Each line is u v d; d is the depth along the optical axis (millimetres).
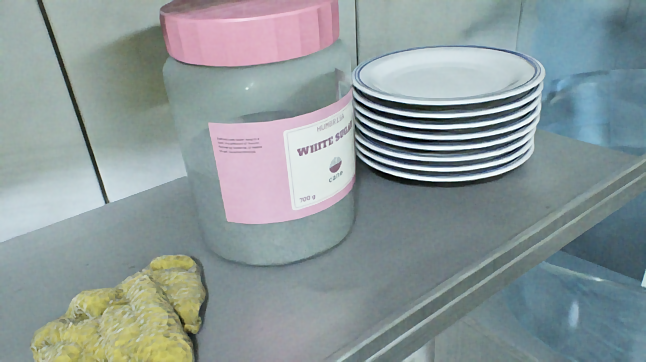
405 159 366
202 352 255
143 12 362
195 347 258
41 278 317
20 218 361
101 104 366
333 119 277
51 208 371
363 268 300
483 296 290
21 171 351
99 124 370
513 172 383
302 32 251
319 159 279
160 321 252
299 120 263
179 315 264
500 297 691
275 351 251
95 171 383
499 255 284
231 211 287
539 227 303
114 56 360
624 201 364
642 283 503
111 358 240
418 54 425
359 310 271
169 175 416
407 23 517
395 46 518
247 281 298
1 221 355
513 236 297
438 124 336
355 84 369
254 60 248
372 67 403
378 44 503
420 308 254
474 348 679
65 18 335
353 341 237
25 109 340
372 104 355
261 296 286
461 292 273
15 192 353
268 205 281
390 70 411
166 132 402
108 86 365
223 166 273
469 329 673
